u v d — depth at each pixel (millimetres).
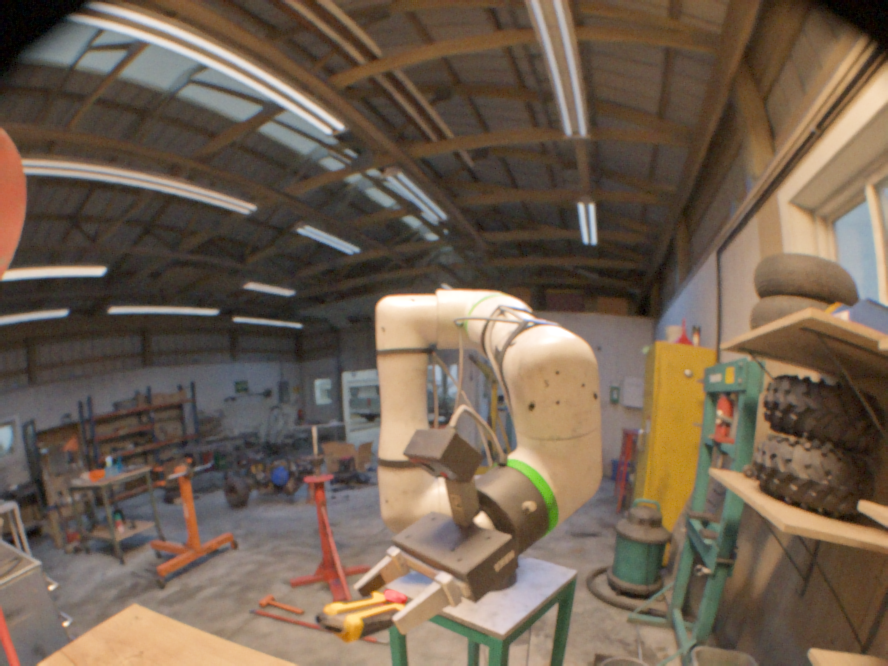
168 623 671
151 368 5957
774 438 768
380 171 4255
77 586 2566
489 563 376
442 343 712
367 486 5284
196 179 3026
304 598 2442
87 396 4815
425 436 376
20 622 531
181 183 1676
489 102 2128
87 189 1976
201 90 1557
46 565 3026
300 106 1214
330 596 2468
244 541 3426
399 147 2138
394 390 739
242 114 2244
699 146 1421
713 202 1942
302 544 3315
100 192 2179
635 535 2227
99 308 4188
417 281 8445
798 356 747
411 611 362
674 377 2261
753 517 1603
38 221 1828
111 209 2596
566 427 406
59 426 4302
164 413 6577
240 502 4485
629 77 1236
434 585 373
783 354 785
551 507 430
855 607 763
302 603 2384
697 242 2646
